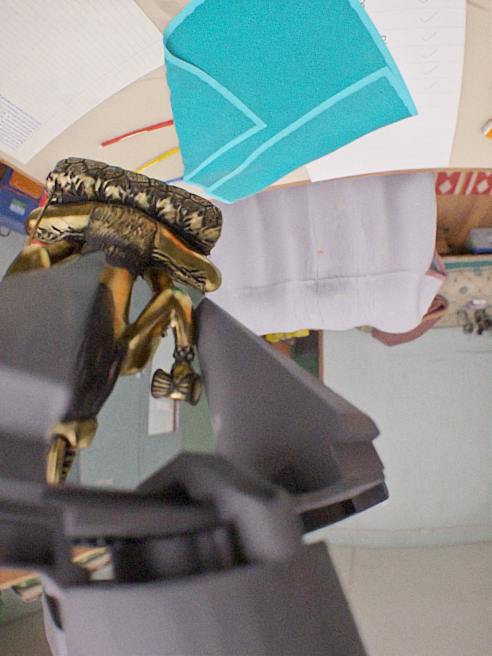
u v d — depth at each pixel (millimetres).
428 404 2386
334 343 2866
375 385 2627
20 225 1195
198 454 57
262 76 235
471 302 1595
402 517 2219
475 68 165
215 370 109
